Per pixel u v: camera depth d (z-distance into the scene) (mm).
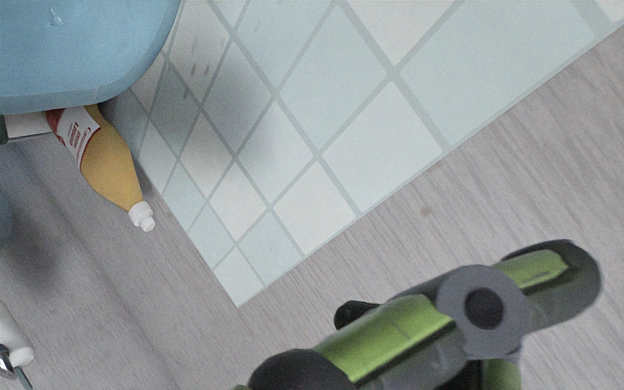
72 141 399
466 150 219
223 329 535
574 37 168
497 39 187
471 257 245
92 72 303
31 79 273
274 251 379
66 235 802
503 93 195
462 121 213
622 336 207
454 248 250
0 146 804
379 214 277
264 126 315
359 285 322
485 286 54
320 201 309
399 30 214
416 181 247
